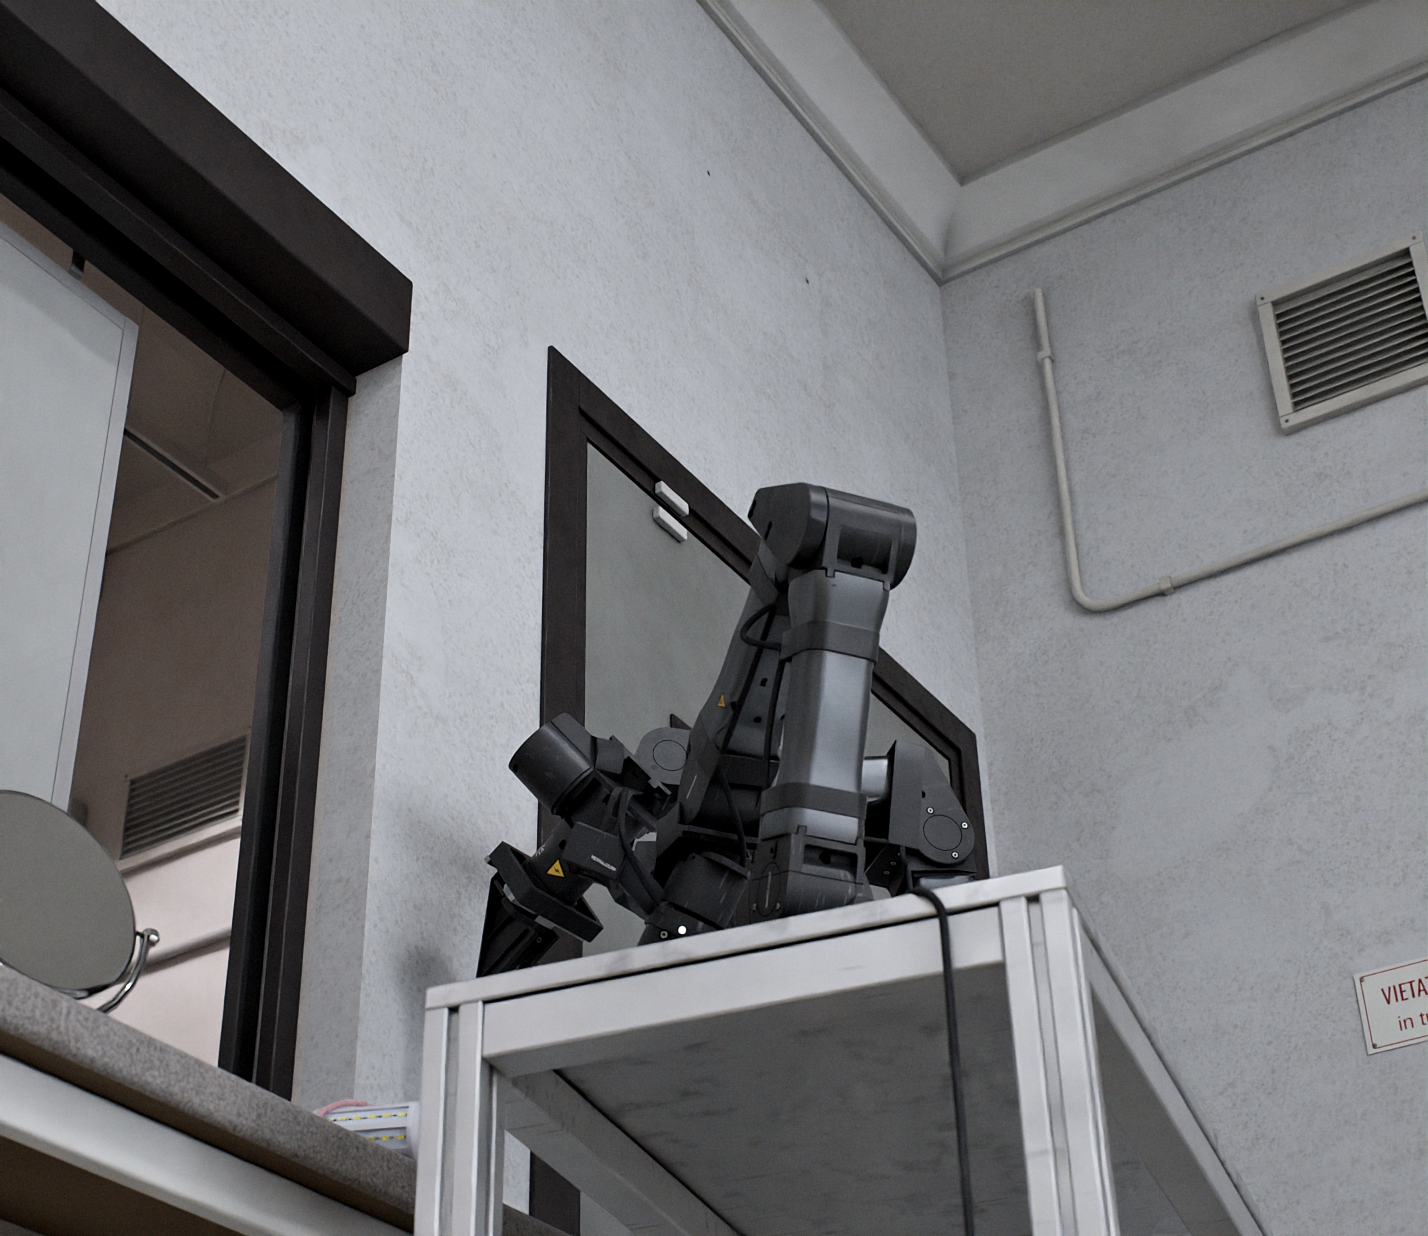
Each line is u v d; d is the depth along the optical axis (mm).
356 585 2341
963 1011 1517
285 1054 2068
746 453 3142
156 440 4327
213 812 4437
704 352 3132
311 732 2250
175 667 4718
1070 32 3725
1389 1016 2991
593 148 3042
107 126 2197
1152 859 3288
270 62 2441
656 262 3094
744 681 1799
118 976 1719
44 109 2178
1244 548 3448
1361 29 3697
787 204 3563
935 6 3675
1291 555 3398
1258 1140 3011
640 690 2690
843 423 3471
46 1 2131
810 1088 1614
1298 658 3312
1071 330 3833
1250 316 3644
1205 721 3346
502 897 2124
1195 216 3802
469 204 2709
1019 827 3435
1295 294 3600
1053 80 3808
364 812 2180
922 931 1400
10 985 1400
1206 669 3386
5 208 4345
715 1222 1797
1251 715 3310
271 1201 1576
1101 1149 1314
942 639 3530
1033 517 3693
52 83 2152
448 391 2534
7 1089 1411
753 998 1417
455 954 2213
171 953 4292
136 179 2255
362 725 2238
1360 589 3309
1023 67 3784
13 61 2129
